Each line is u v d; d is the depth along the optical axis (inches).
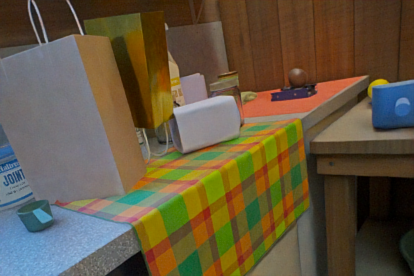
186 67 52.33
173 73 38.08
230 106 27.80
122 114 22.84
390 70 43.96
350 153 30.31
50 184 23.41
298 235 37.81
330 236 37.29
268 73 55.88
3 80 20.52
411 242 41.20
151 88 23.71
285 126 28.89
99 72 20.32
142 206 19.30
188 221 20.01
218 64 58.27
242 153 24.38
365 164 30.36
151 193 21.14
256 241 26.74
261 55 55.30
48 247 17.17
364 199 54.29
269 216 27.97
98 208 20.91
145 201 20.01
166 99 25.88
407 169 28.16
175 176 23.33
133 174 23.58
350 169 31.53
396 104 26.37
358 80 43.78
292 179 30.52
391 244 45.30
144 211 18.15
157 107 24.96
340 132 32.79
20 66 19.75
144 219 17.50
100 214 19.81
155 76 23.78
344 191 33.73
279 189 28.84
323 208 43.04
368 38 44.03
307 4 47.17
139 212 18.29
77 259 15.08
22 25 33.81
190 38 52.20
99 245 15.90
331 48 47.62
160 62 23.94
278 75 54.84
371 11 42.51
